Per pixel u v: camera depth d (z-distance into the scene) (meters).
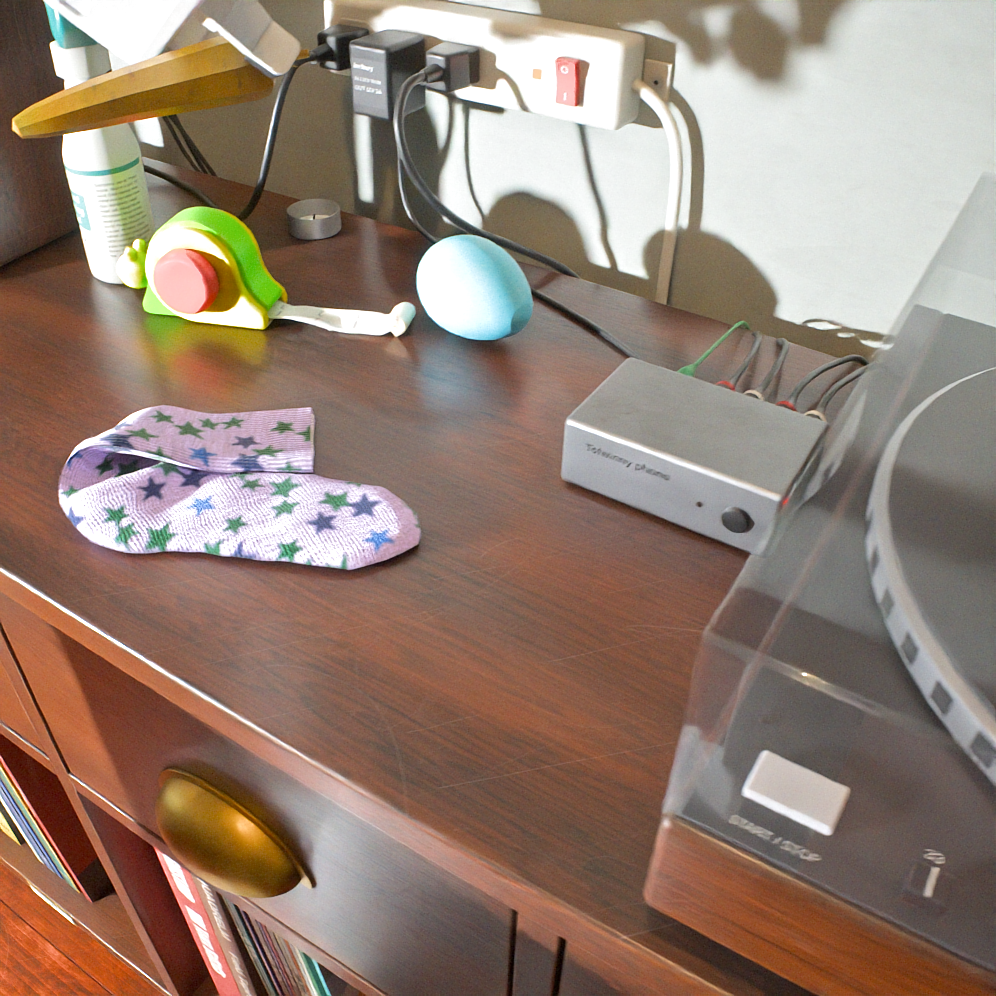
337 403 0.539
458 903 0.378
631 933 0.309
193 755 0.448
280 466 0.478
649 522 0.466
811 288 0.616
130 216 0.619
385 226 0.720
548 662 0.398
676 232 0.629
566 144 0.654
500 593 0.428
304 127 0.771
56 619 0.427
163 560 0.440
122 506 0.449
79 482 0.459
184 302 0.581
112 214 0.612
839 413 0.540
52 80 0.640
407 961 0.447
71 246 0.693
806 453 0.443
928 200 0.545
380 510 0.457
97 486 0.453
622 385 0.484
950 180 0.533
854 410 0.542
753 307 0.646
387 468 0.495
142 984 1.043
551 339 0.596
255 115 0.792
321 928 0.489
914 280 0.576
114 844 0.659
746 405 0.472
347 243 0.697
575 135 0.646
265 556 0.437
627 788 0.352
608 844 0.334
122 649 0.402
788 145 0.573
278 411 0.518
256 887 0.446
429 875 0.378
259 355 0.577
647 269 0.674
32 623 0.474
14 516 0.462
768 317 0.644
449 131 0.699
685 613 0.420
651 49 0.585
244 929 0.641
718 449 0.444
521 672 0.394
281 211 0.740
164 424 0.486
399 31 0.628
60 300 0.630
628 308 0.628
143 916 0.720
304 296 0.634
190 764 0.458
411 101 0.636
